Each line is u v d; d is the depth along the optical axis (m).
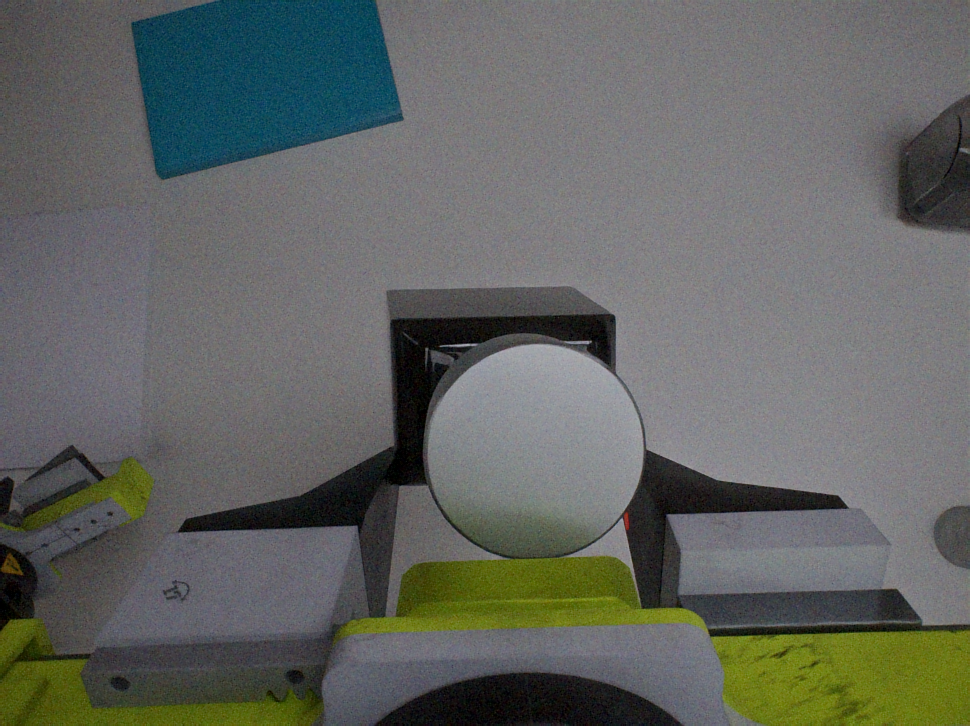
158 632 0.113
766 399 0.524
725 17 0.590
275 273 0.570
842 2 0.585
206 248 0.578
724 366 0.531
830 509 0.135
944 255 0.537
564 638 0.095
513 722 0.086
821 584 0.129
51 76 0.621
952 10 0.578
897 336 0.528
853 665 0.115
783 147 0.563
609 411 0.124
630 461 0.125
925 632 0.121
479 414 0.122
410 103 0.593
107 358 0.554
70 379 0.552
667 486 0.153
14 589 0.367
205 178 0.591
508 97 0.588
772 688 0.111
